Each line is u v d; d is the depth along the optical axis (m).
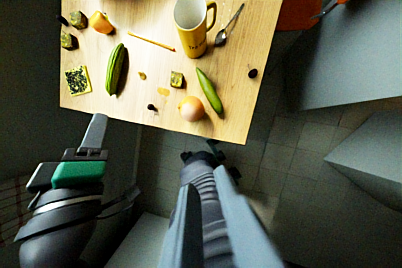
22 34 0.371
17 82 0.380
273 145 0.986
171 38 0.308
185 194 0.078
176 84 0.303
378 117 0.811
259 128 0.988
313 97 0.713
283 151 0.980
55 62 0.458
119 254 0.820
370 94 0.469
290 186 1.004
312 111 0.913
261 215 1.074
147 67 0.328
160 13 0.305
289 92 0.899
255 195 1.061
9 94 0.370
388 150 0.665
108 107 0.362
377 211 0.925
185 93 0.320
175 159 1.142
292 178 0.994
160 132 1.133
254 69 0.265
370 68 0.456
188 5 0.226
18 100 0.390
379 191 0.771
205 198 0.340
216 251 0.240
